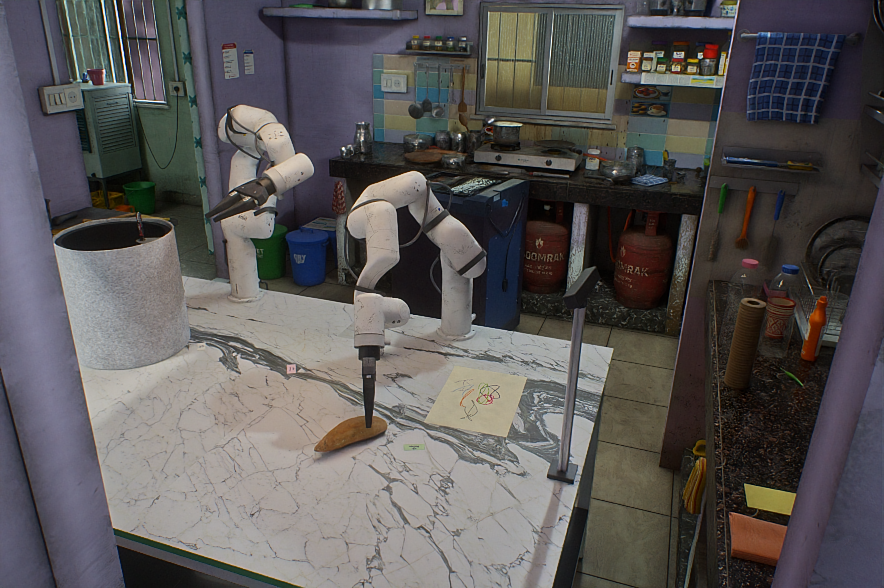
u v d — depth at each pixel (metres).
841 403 0.617
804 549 0.665
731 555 1.230
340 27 4.684
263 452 1.566
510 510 1.402
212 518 1.362
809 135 2.239
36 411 0.986
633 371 3.612
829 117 2.202
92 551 1.132
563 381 1.892
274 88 4.842
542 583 1.225
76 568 1.104
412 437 1.632
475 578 1.233
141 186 6.145
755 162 2.228
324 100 4.919
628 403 3.317
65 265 1.803
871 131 2.123
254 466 1.518
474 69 4.469
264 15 4.488
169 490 1.438
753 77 2.174
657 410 3.264
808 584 0.634
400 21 4.530
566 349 2.070
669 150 4.244
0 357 0.919
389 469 1.518
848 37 2.062
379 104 4.777
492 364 1.974
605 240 4.594
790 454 1.519
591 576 2.299
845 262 2.251
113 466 1.508
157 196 6.488
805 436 1.585
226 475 1.487
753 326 1.707
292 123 5.071
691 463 2.690
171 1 5.709
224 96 4.334
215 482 1.465
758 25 2.177
